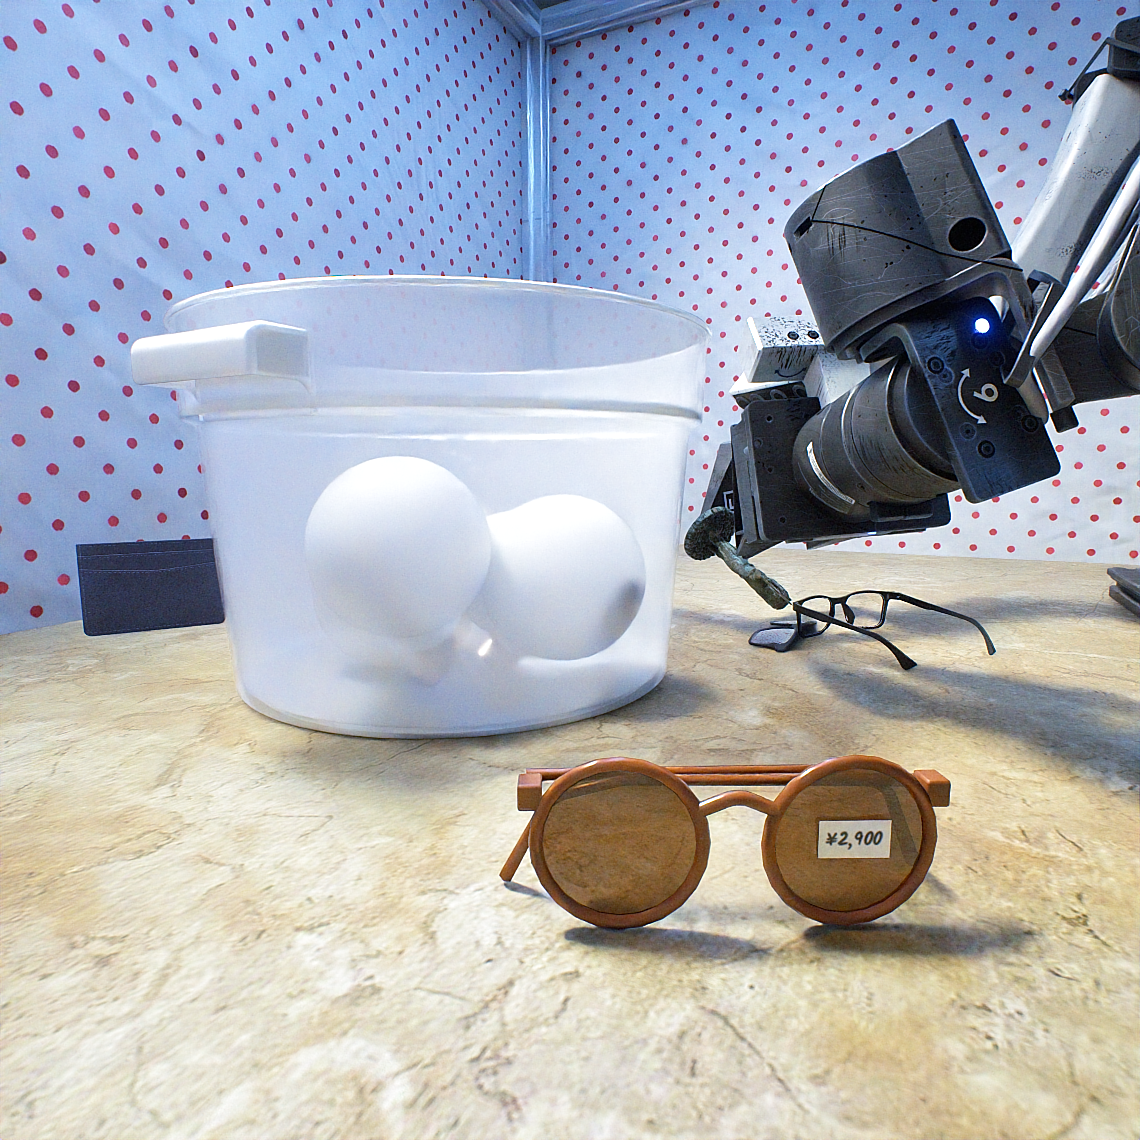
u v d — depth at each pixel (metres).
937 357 0.273
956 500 1.034
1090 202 0.521
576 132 1.216
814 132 1.056
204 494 0.725
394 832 0.261
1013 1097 0.151
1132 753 0.330
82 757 0.329
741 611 0.654
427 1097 0.151
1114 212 0.251
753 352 0.373
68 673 0.463
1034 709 0.390
